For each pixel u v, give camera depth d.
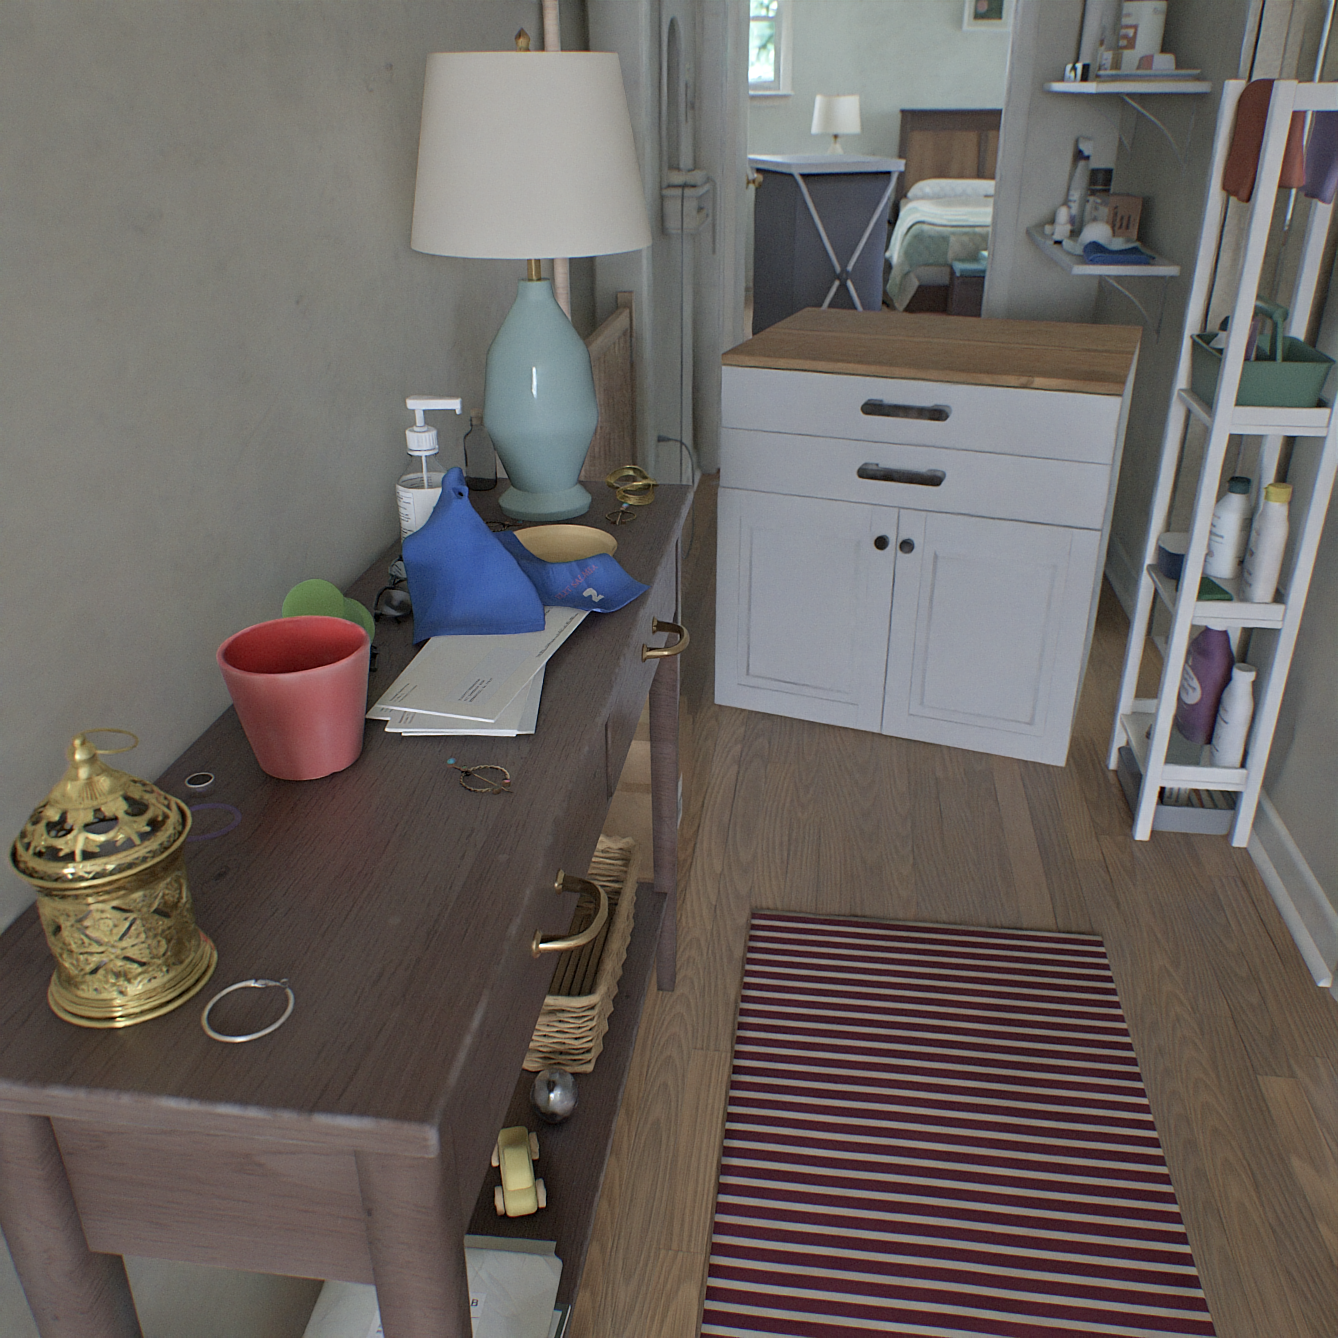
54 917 0.653
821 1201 1.526
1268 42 2.509
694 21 3.759
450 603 1.168
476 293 1.675
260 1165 0.688
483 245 1.250
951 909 2.078
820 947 1.975
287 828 0.855
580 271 3.176
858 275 5.283
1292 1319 1.385
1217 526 2.199
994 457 2.304
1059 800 2.389
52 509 0.788
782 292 5.355
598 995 1.415
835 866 2.191
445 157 1.249
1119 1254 1.455
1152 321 3.243
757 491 2.515
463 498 1.167
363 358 1.289
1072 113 3.765
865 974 1.915
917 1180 1.555
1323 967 1.906
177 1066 0.648
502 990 0.793
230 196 0.993
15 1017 0.682
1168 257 3.119
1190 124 2.973
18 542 0.756
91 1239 0.737
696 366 4.257
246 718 0.890
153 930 0.669
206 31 0.942
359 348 1.277
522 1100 1.439
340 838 0.843
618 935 1.516
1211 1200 1.533
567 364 1.382
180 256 0.923
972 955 1.956
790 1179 1.557
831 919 2.042
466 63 1.212
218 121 0.967
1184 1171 1.574
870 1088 1.698
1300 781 2.083
